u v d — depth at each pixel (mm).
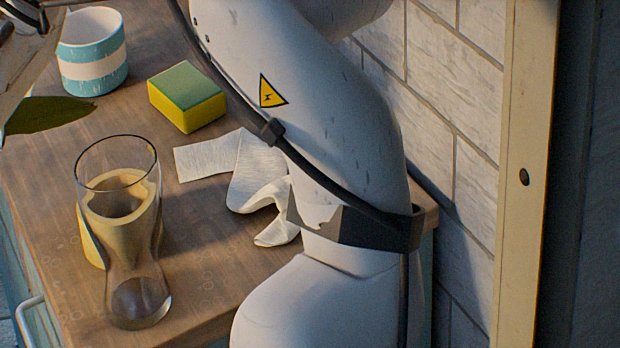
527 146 865
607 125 880
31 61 1070
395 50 1146
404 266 668
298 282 663
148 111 1293
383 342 673
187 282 1035
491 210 1045
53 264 1072
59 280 1052
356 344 657
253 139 1203
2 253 1686
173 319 994
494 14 949
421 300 707
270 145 638
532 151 860
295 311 647
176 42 1428
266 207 1121
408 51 1119
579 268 943
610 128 884
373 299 668
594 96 854
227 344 1032
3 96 995
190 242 1084
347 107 632
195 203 1136
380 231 660
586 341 1001
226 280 1033
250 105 644
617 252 968
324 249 675
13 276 1589
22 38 1027
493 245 1060
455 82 1045
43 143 1255
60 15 1102
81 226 1055
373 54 1198
